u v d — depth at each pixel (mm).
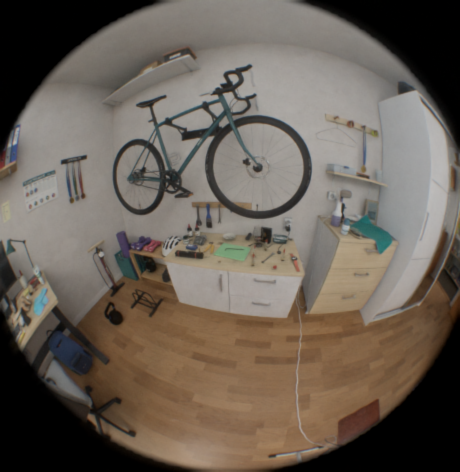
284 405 426
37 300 238
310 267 1230
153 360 732
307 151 735
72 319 718
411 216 489
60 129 446
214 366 757
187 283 1076
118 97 812
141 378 560
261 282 882
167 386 558
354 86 514
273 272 864
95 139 936
